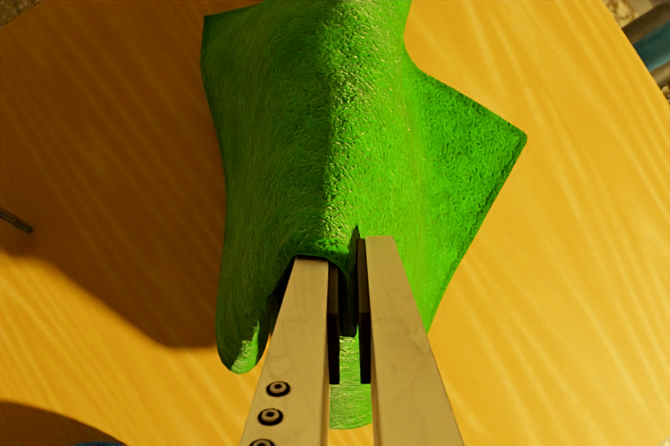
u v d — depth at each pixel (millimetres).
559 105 286
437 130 278
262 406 92
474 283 278
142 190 274
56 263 270
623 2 1226
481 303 278
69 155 274
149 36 279
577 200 283
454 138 280
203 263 273
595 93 287
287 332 110
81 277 270
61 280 270
